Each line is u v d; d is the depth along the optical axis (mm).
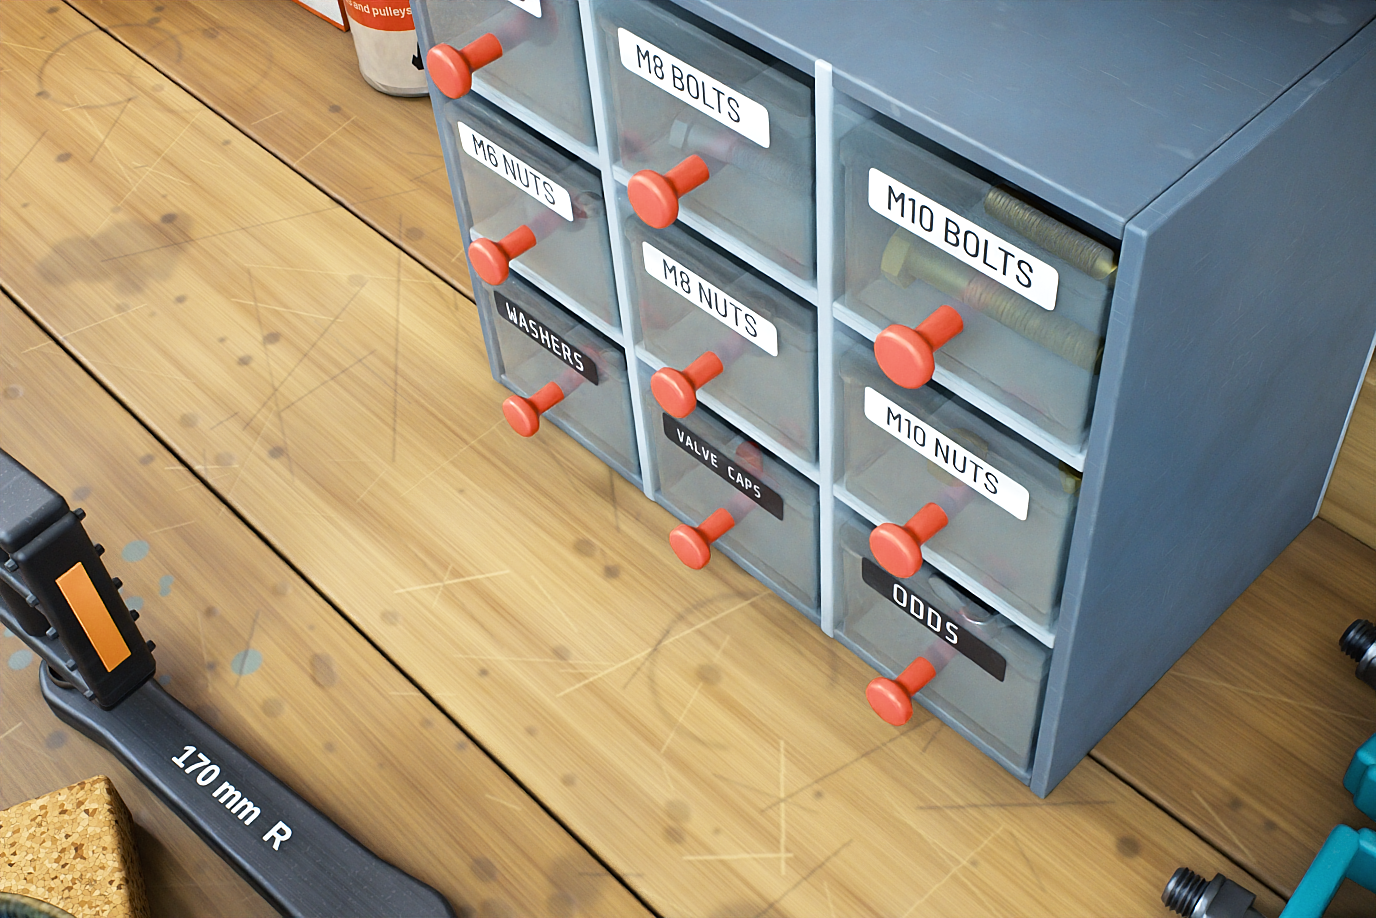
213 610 604
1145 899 504
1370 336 523
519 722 562
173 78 836
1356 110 405
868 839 524
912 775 538
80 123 813
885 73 396
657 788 542
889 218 411
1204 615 554
